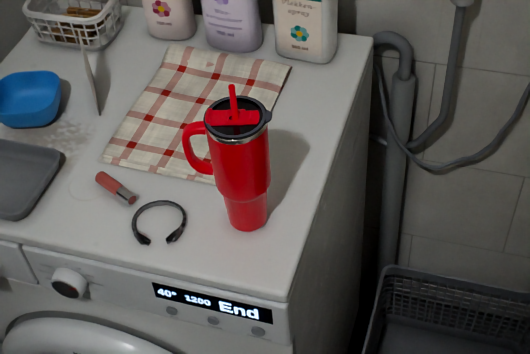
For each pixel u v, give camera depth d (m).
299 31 1.148
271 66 1.163
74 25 1.265
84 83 1.194
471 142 1.432
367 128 1.355
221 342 1.037
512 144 1.404
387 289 1.787
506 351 1.744
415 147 1.417
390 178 1.494
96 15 1.201
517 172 1.452
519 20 1.208
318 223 1.021
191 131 0.853
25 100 1.165
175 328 1.049
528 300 1.607
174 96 1.148
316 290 1.114
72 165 1.069
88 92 1.178
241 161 0.845
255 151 0.842
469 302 1.811
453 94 1.360
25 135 1.119
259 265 0.925
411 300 1.734
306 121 1.097
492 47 1.261
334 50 1.186
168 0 1.193
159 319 1.044
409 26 1.281
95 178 1.029
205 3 1.169
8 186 1.043
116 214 0.999
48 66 1.231
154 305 1.009
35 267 1.034
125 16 1.314
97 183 1.041
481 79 1.316
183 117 1.113
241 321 0.967
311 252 1.008
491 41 1.253
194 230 0.971
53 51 1.259
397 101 1.341
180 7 1.204
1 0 1.336
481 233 1.614
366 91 1.251
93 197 1.023
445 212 1.600
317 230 1.023
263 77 1.154
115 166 1.061
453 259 1.709
